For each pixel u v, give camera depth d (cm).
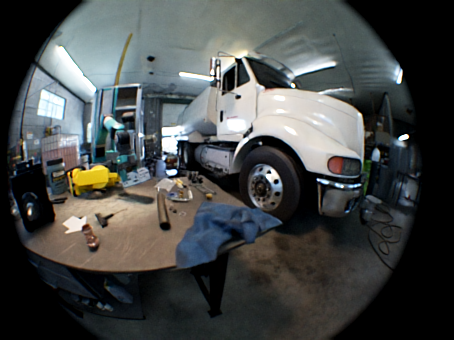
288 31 194.4
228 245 28.9
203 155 329.0
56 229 14.7
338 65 242.5
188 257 24.2
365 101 361.1
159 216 36.4
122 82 474.8
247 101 173.2
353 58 144.0
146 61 368.3
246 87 171.8
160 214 37.0
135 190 60.9
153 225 35.0
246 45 318.9
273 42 274.4
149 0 86.1
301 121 105.1
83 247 16.5
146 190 62.4
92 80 335.0
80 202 36.7
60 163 38.3
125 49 200.7
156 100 764.9
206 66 478.3
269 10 136.5
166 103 797.8
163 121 815.4
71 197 37.7
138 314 27.5
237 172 235.6
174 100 783.1
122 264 17.8
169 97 796.3
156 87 630.9
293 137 102.2
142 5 95.2
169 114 823.9
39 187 12.9
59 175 36.5
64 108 290.7
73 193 37.8
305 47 243.5
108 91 78.1
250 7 140.7
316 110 101.1
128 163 48.8
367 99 324.5
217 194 61.8
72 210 28.8
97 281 18.3
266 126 131.2
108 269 14.7
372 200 42.2
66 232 16.9
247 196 175.4
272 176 133.9
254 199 168.5
